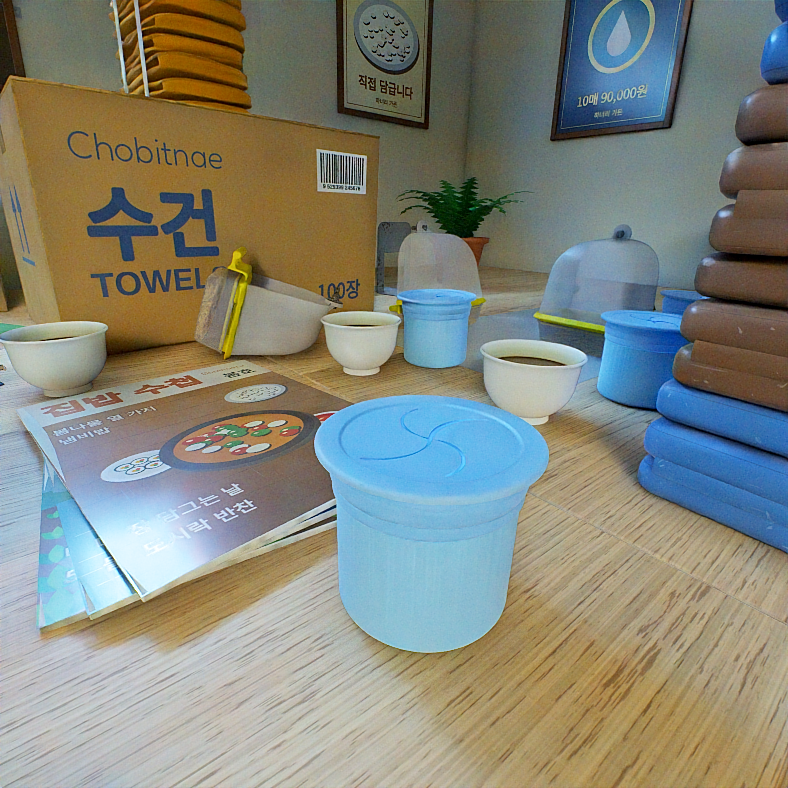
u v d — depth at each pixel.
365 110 1.539
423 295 0.564
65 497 0.267
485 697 0.170
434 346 0.542
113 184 0.532
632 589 0.223
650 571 0.235
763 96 0.207
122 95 0.515
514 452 0.181
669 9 1.240
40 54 1.006
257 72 1.303
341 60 1.429
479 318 0.853
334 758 0.149
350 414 0.211
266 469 0.290
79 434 0.330
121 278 0.565
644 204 1.412
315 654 0.186
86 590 0.201
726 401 0.258
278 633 0.195
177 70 0.610
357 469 0.164
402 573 0.171
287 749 0.151
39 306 0.654
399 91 1.599
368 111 1.547
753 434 0.248
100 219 0.533
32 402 0.429
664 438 0.282
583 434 0.390
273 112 1.364
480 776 0.145
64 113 0.483
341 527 0.189
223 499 0.257
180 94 0.624
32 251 0.584
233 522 0.238
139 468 0.287
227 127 0.600
